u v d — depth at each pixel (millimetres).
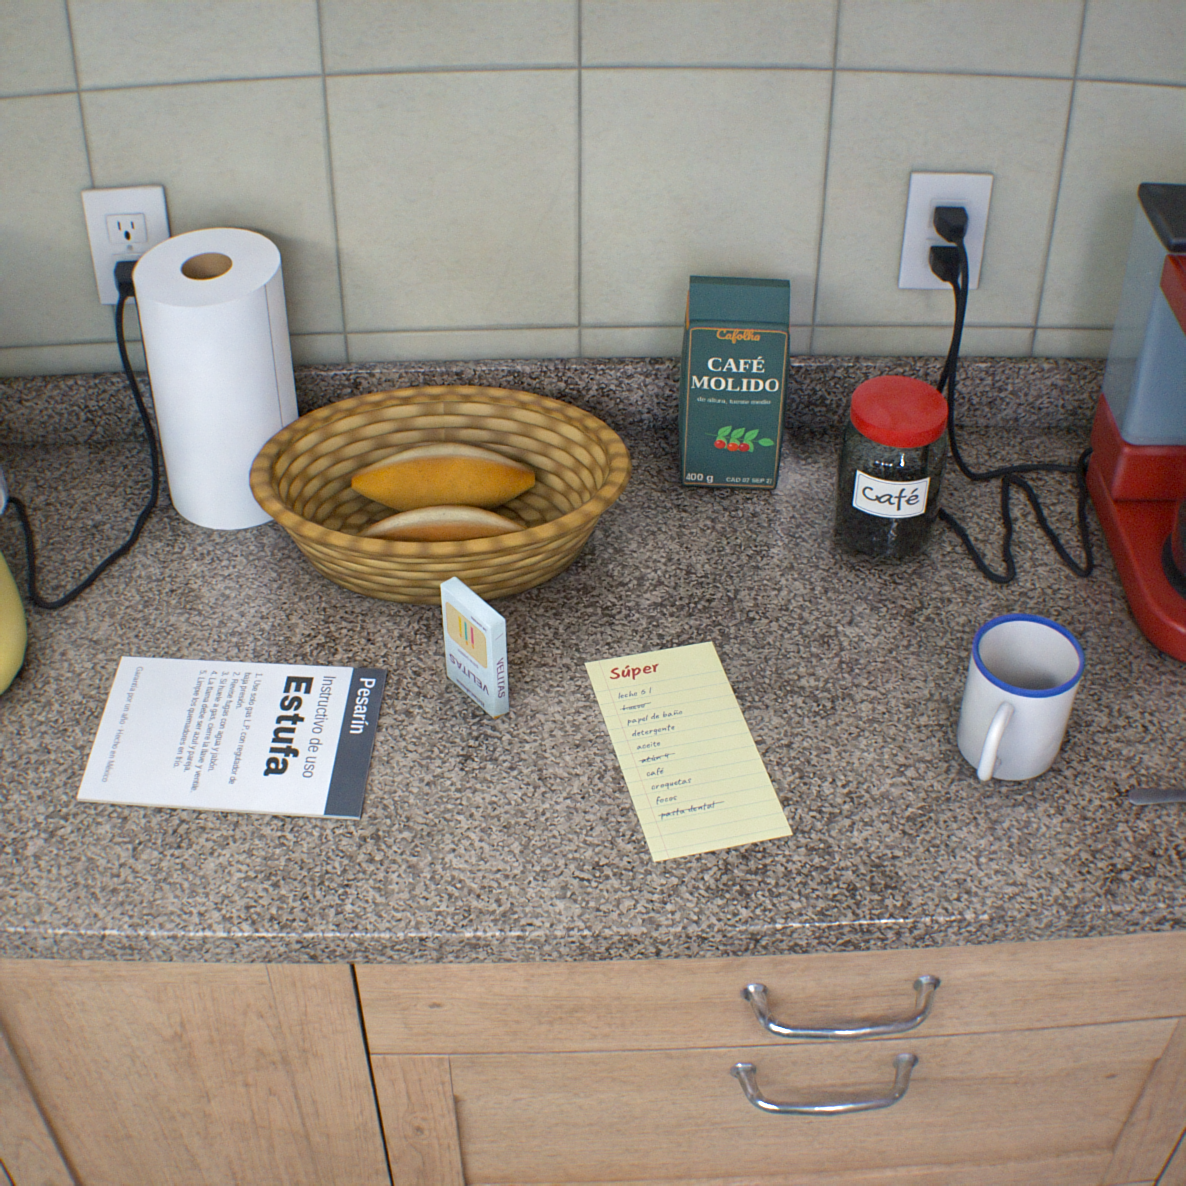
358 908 1197
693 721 1326
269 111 1376
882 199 1449
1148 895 1199
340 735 1311
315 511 1478
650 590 1432
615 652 1380
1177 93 1377
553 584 1437
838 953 1253
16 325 1503
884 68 1365
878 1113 1428
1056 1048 1360
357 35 1334
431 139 1400
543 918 1192
